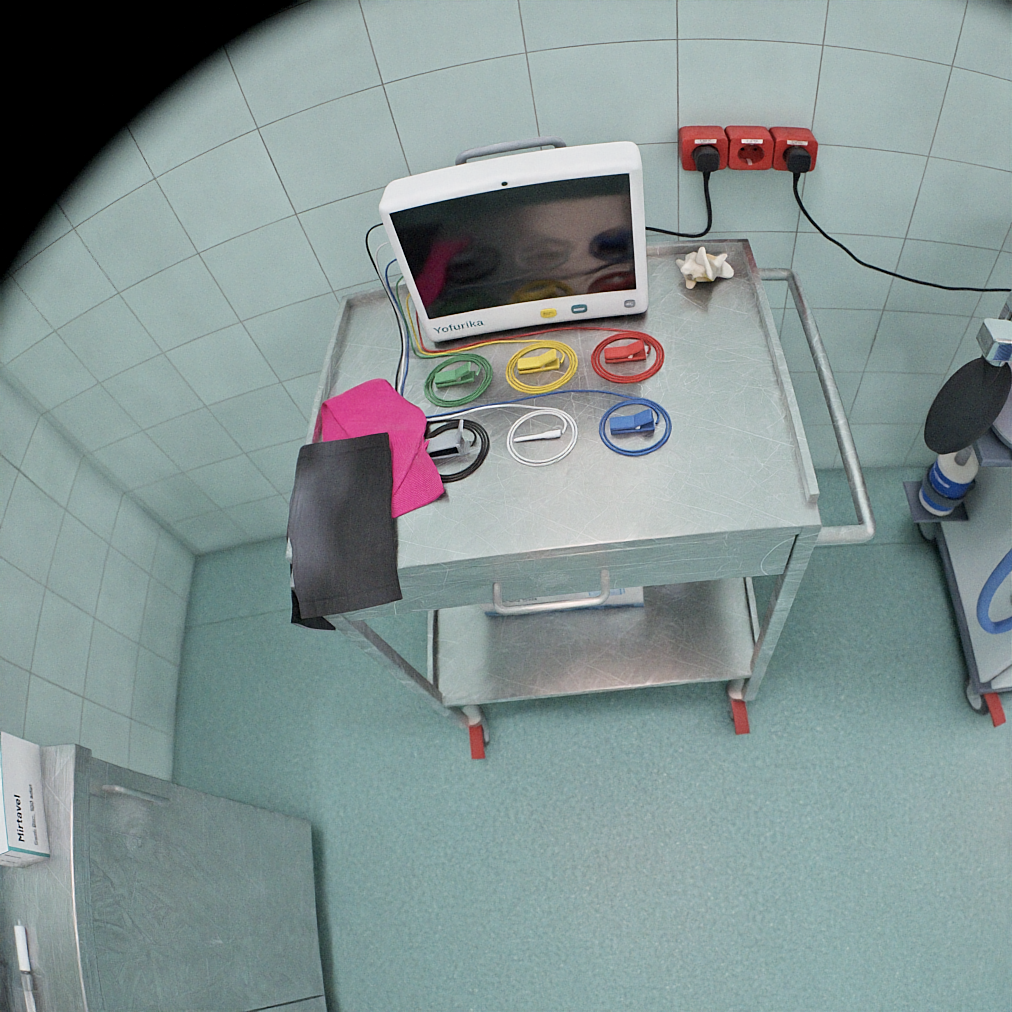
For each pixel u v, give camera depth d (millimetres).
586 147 618
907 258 1055
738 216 968
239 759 1571
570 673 1307
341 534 770
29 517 997
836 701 1592
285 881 1256
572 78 673
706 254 836
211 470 1395
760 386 824
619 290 800
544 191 628
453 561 761
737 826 1516
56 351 844
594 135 784
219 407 1197
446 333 831
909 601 1661
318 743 1581
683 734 1577
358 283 992
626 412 814
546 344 848
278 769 1563
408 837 1516
